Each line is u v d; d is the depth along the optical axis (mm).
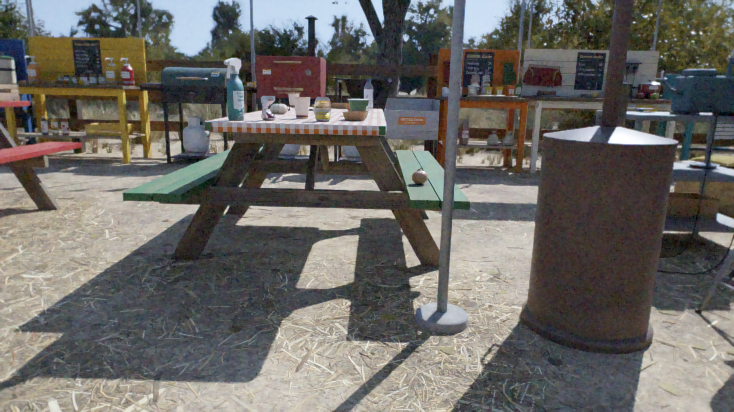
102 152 6747
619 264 1755
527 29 22165
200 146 6003
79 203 3871
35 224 3284
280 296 2242
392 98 6136
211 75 5717
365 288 2354
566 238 1815
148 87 5810
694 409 1500
